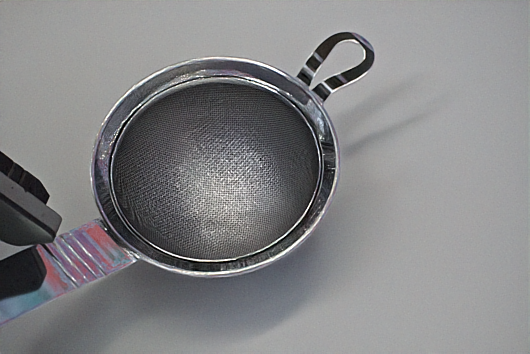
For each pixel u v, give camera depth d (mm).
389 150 485
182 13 509
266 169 474
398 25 507
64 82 496
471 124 489
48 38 504
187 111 471
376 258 467
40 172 481
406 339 454
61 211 474
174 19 508
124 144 459
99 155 449
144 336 454
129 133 460
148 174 469
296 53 502
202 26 507
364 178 480
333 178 440
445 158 483
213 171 477
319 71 499
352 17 509
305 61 500
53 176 480
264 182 474
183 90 465
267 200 471
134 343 453
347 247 468
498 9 510
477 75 498
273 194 471
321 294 461
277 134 470
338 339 454
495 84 496
